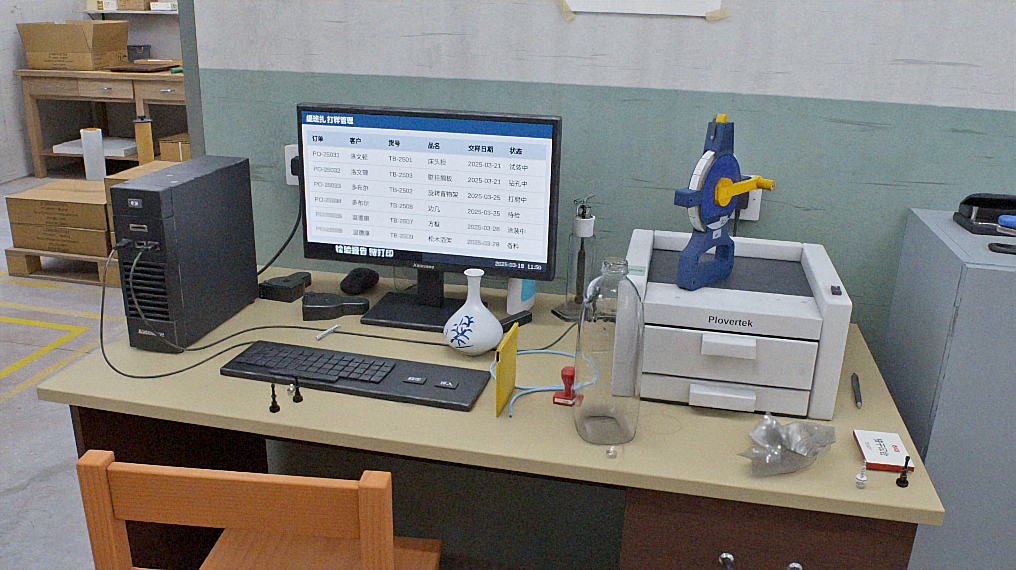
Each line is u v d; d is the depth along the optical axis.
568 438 1.229
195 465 1.770
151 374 1.389
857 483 1.117
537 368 1.455
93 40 5.706
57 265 4.221
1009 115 1.511
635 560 1.220
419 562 1.427
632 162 1.691
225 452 1.892
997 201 1.456
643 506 1.188
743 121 1.619
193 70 1.829
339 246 1.652
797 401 1.287
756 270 1.459
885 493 1.105
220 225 1.555
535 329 1.623
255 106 1.828
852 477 1.142
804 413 1.290
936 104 1.533
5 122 5.895
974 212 1.455
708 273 1.370
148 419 1.588
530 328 1.627
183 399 1.308
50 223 3.934
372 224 1.623
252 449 2.020
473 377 1.383
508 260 1.586
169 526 1.689
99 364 1.418
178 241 1.425
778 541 1.160
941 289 1.361
